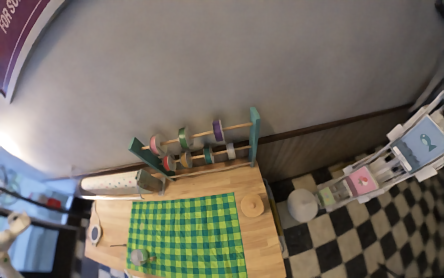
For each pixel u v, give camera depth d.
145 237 0.480
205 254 0.409
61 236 0.919
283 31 0.212
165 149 0.448
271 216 0.458
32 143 0.321
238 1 0.163
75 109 0.282
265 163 0.802
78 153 0.476
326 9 0.149
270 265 0.336
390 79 0.269
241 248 0.403
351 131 0.624
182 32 0.206
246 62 0.279
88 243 0.455
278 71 0.302
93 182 0.536
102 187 0.528
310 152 0.779
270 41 0.234
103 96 0.282
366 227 0.697
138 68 0.250
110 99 0.297
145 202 0.605
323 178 1.212
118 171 0.652
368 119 0.528
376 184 0.284
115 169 0.627
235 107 0.399
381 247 0.482
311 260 0.747
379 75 0.268
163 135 0.466
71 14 0.095
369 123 0.572
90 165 0.591
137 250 0.428
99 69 0.219
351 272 0.504
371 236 0.613
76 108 0.281
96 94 0.270
